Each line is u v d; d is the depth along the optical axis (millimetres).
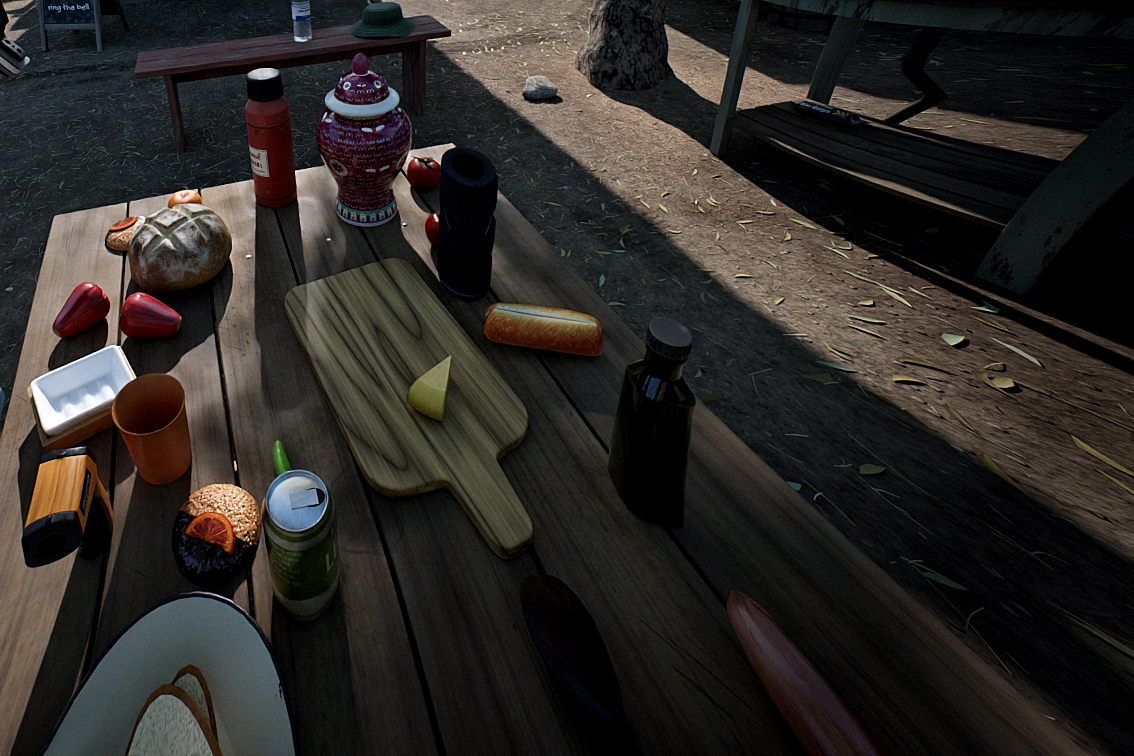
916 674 549
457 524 574
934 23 1799
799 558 577
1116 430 1576
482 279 834
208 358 795
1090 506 1441
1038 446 1511
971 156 2106
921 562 1294
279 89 1027
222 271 952
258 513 594
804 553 581
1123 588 1353
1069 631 1285
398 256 953
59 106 3476
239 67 2853
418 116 3013
